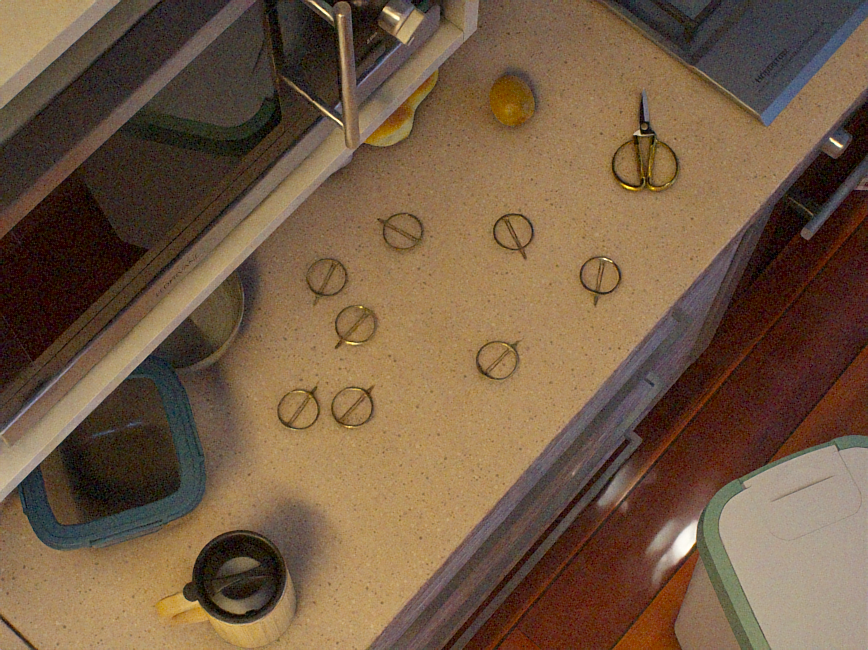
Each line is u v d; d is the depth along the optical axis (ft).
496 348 5.693
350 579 5.394
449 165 5.950
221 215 4.081
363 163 5.950
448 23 4.466
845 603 6.373
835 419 8.717
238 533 5.035
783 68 6.063
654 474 8.598
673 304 5.770
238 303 5.592
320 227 5.856
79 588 5.375
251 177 4.079
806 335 8.890
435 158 5.960
